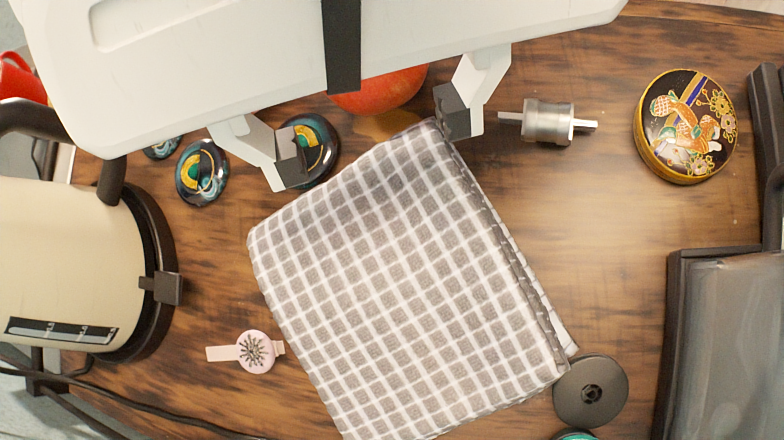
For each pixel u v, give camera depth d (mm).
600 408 255
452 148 293
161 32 117
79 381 363
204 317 365
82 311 290
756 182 269
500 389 234
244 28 124
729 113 262
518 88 334
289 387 332
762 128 255
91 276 299
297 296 273
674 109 273
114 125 132
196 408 350
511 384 229
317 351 266
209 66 129
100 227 323
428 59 148
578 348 275
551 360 219
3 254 227
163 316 360
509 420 286
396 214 270
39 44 105
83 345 308
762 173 257
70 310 280
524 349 225
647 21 317
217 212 382
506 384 231
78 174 449
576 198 307
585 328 287
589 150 311
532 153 322
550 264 303
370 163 280
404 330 256
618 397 253
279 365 338
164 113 135
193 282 375
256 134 172
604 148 308
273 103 145
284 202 366
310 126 362
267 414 332
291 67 137
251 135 168
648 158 286
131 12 112
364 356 259
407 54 144
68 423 378
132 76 123
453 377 248
